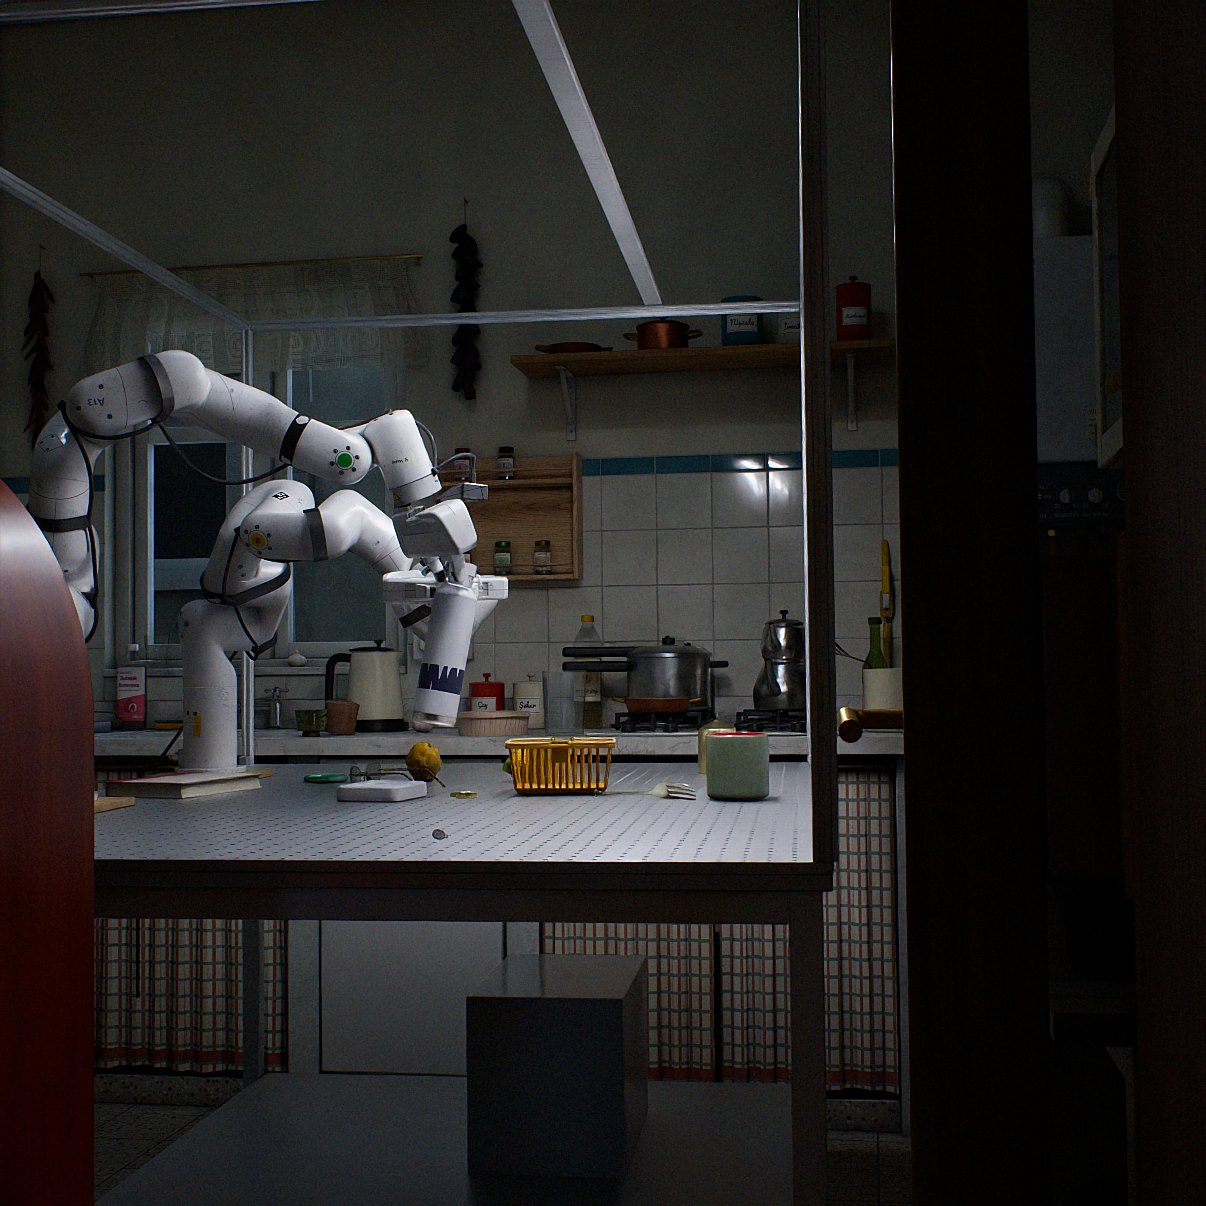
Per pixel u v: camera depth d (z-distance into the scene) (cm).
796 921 158.5
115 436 219.7
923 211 45.6
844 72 423.7
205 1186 255.8
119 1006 390.3
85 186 459.2
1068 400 381.9
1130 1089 146.6
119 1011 390.3
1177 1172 32.0
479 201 439.3
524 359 412.8
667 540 426.7
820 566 158.6
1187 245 29.4
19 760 119.4
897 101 45.9
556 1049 259.4
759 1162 264.9
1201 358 28.3
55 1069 122.9
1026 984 44.3
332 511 259.8
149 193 455.8
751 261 426.1
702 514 425.4
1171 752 31.8
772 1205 243.8
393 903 163.7
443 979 372.5
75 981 125.6
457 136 441.1
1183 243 29.8
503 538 433.7
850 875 361.8
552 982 272.4
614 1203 245.5
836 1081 359.6
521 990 266.0
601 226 433.3
